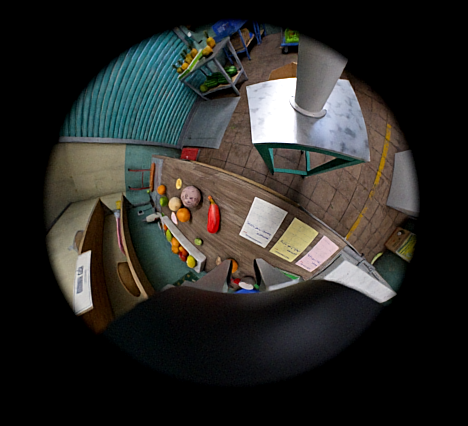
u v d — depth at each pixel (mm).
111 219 394
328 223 650
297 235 213
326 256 158
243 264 343
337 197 540
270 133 184
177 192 462
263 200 248
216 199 330
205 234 412
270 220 250
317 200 706
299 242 212
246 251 318
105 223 312
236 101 773
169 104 625
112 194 617
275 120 160
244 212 287
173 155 1483
